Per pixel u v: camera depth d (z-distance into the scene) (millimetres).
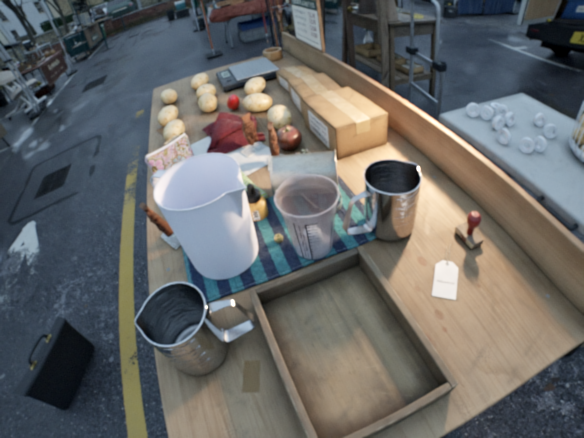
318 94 979
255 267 658
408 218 613
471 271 577
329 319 551
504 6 5835
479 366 445
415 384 443
